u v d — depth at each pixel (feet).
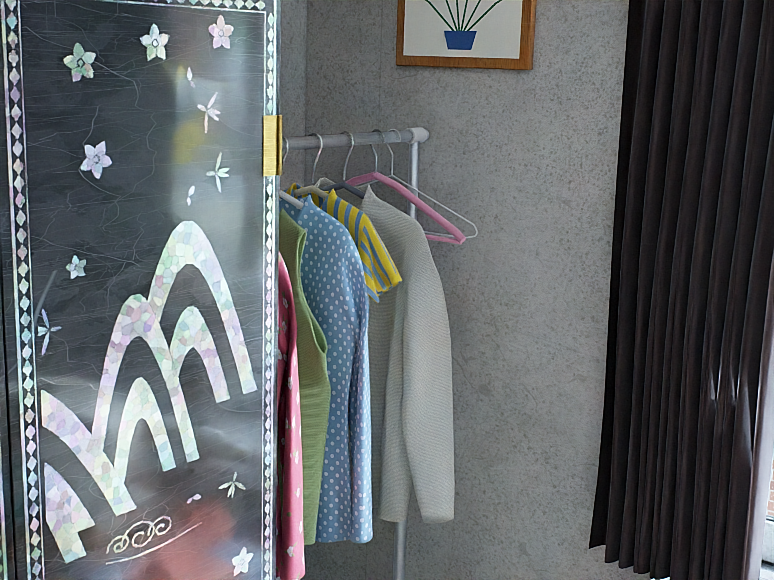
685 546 5.801
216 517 4.071
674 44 5.424
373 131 6.324
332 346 5.581
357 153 7.103
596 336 6.209
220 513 4.086
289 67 7.136
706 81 5.321
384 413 6.109
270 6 3.874
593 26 5.920
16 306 3.207
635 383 5.781
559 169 6.189
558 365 6.398
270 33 3.894
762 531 5.563
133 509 3.721
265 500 4.289
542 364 6.466
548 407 6.487
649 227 5.605
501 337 6.620
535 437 6.579
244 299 4.006
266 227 4.042
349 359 5.540
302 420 5.483
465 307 6.754
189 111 3.641
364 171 7.090
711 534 5.655
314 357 5.382
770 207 5.202
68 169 3.282
